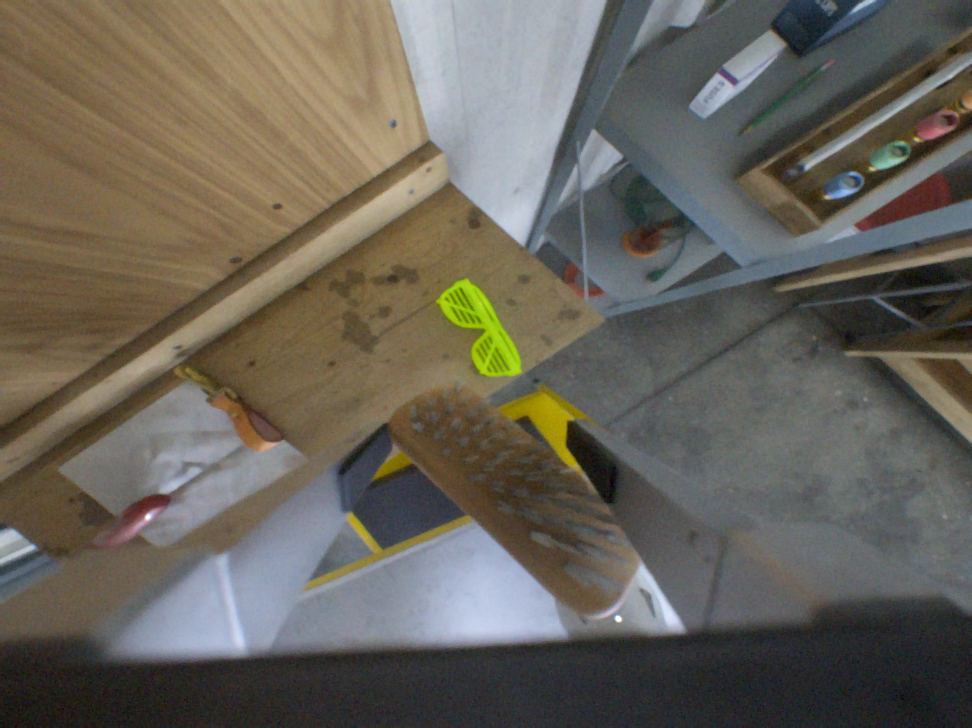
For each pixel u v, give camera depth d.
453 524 0.420
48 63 0.105
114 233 0.168
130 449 0.301
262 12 0.125
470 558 0.392
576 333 0.299
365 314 0.297
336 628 0.396
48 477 0.304
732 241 0.364
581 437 0.082
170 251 0.199
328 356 0.299
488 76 0.259
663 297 0.573
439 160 0.251
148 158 0.147
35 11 0.095
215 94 0.140
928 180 0.839
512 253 0.294
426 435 0.086
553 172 0.529
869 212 0.353
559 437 1.017
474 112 0.287
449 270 0.295
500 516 0.075
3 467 0.282
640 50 0.349
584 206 0.702
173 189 0.166
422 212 0.292
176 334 0.255
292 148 0.184
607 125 0.355
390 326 0.297
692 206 0.363
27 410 0.255
